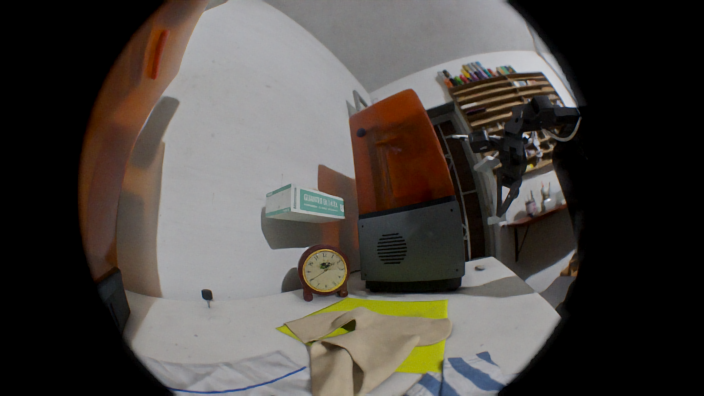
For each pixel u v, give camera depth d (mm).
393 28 947
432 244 311
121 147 120
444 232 299
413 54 1197
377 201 551
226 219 378
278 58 664
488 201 971
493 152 782
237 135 448
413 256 333
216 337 120
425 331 143
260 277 409
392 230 382
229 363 77
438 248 300
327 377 76
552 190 395
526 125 130
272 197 416
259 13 563
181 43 208
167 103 241
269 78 595
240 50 465
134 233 150
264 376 75
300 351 138
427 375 61
